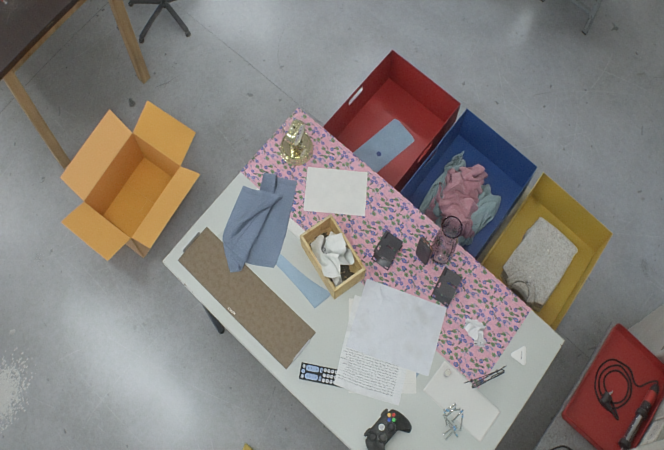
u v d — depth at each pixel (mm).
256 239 2205
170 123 3018
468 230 2620
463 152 2803
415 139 2854
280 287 2151
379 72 2815
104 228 2879
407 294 2140
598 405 2061
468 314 2116
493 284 2150
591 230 2591
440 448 1972
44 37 2619
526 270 2565
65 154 3200
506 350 2076
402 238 2206
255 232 2193
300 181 2278
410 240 2204
